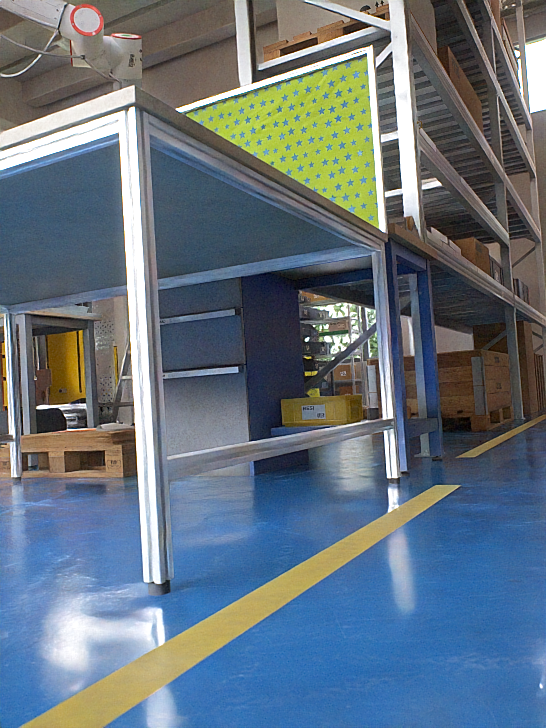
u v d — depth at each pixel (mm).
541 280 7998
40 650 858
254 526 1600
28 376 3633
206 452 1209
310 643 824
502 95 5862
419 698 659
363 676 718
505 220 5520
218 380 2707
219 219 1824
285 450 1482
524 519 1483
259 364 2754
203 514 1817
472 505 1696
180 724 637
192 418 2766
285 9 3711
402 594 997
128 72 1777
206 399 2734
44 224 1765
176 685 726
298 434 1573
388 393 2180
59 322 3870
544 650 757
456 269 3617
